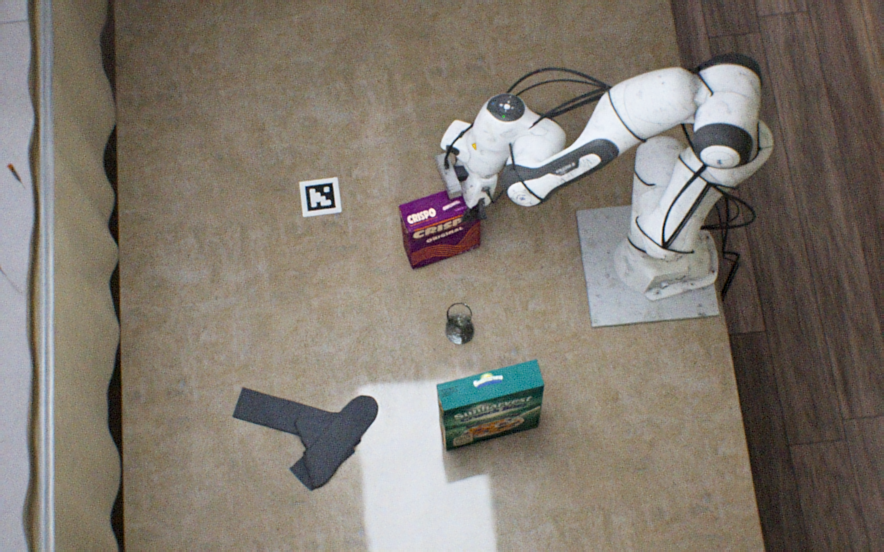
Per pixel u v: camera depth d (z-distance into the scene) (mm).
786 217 4084
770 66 4250
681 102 2584
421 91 3406
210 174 3344
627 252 3133
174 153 3365
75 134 3017
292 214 3304
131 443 3126
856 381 3913
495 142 2818
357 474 3091
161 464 3109
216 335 3207
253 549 3041
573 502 3059
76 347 2906
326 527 3053
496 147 2831
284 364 3180
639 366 3160
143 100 3415
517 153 2802
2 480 2727
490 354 3177
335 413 3132
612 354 3170
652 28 3449
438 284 3237
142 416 3147
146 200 3325
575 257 3251
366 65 3433
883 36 4147
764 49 4270
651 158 2900
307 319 3215
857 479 3820
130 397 3162
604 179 3316
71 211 2939
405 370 3169
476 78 3414
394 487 3079
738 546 3019
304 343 3196
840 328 3966
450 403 2829
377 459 3101
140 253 3280
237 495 3081
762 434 3868
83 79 3150
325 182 3330
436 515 3056
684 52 4273
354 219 3296
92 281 3025
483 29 3459
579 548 3025
